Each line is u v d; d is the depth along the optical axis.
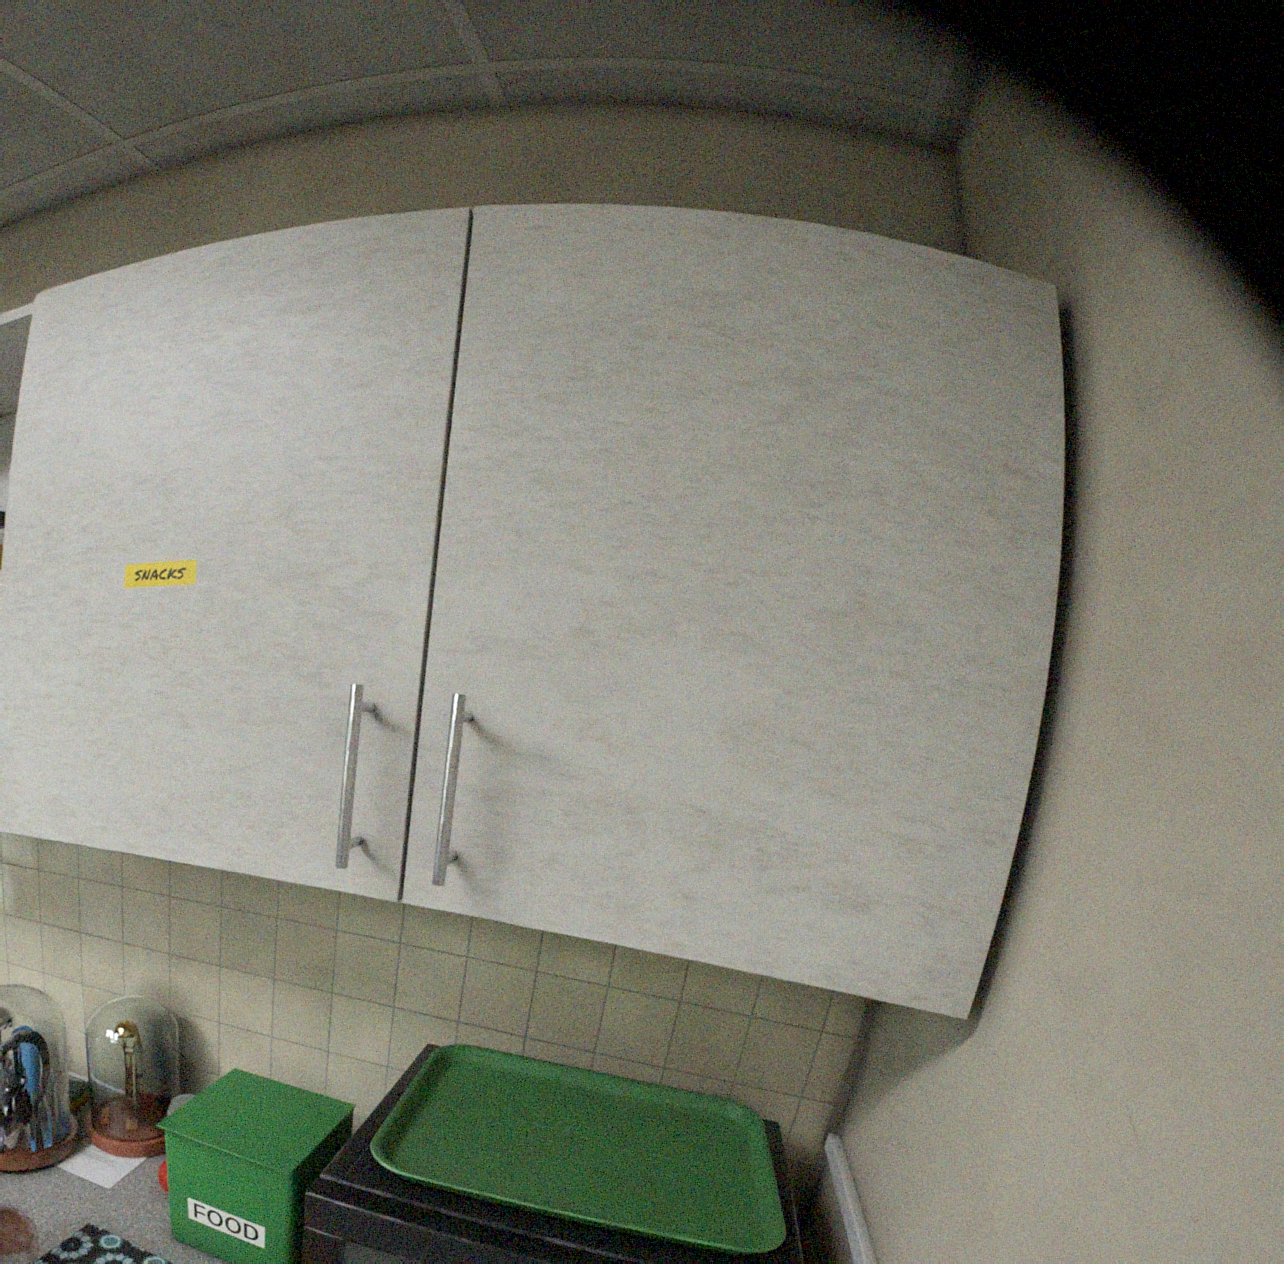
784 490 0.529
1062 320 0.396
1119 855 0.402
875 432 0.485
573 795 0.668
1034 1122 0.468
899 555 0.512
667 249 0.485
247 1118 1.009
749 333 0.492
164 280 0.631
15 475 0.758
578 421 0.566
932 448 0.471
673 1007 1.016
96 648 0.786
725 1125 0.915
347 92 0.681
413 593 0.661
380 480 0.637
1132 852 0.385
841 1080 0.961
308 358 0.618
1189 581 0.302
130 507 0.724
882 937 0.608
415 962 1.126
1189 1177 0.276
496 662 0.656
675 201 0.688
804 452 0.513
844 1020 0.939
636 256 0.496
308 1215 0.743
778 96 0.539
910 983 0.609
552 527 0.604
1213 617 0.282
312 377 0.624
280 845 0.779
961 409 0.449
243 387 0.647
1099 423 0.381
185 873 1.216
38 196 0.893
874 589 0.529
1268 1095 0.226
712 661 0.595
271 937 1.195
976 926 0.574
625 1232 0.706
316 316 0.602
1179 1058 0.308
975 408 0.444
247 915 1.199
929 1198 0.627
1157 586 0.341
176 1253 1.019
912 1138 0.708
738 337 0.496
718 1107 0.940
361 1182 0.756
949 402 0.451
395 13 0.503
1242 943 0.263
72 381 0.699
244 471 0.674
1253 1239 0.212
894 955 0.608
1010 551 0.474
